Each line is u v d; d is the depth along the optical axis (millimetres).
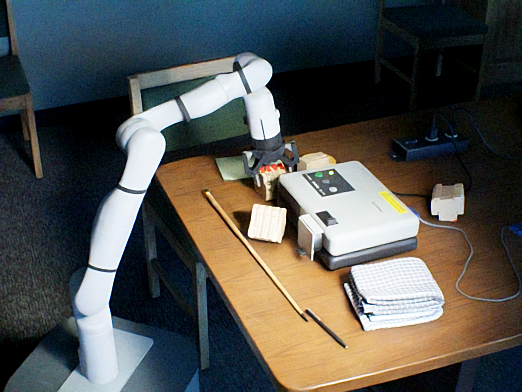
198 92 1745
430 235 1865
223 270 1729
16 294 2796
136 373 2053
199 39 4118
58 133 3939
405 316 1562
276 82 4441
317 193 1819
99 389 1981
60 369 2053
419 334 1553
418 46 4025
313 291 1670
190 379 2041
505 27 4374
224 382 2446
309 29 4355
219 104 1766
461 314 1608
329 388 1435
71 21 3782
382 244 1732
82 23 3811
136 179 1717
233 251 1792
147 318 2707
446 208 1901
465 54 4540
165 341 2168
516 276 1725
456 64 4476
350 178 1883
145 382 2025
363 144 2270
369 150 2239
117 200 1734
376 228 1702
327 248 1693
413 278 1603
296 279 1706
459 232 1878
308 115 4170
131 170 1700
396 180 2092
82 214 3279
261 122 1848
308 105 4282
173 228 2375
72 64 3899
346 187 1844
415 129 2367
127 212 1753
